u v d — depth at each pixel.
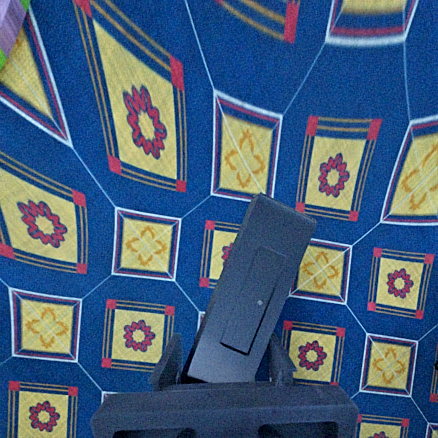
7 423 0.246
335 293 0.263
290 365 0.140
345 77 0.248
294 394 0.117
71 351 0.246
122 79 0.235
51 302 0.240
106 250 0.241
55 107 0.232
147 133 0.237
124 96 0.235
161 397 0.117
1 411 0.245
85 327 0.245
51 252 0.237
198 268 0.249
